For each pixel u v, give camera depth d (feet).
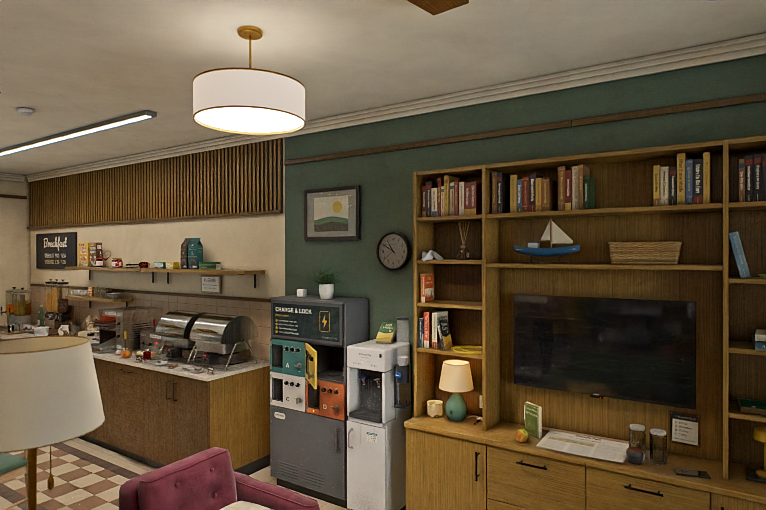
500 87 10.779
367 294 12.951
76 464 14.871
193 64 9.610
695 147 8.293
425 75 10.246
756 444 8.543
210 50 8.951
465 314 11.421
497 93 10.890
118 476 14.060
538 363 10.227
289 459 13.030
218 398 13.246
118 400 15.242
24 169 21.406
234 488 9.203
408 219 12.276
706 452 8.888
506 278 10.842
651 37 8.470
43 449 16.023
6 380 4.490
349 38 8.471
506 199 10.467
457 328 11.530
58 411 4.664
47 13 7.557
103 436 15.716
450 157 11.657
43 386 4.609
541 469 9.319
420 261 11.101
